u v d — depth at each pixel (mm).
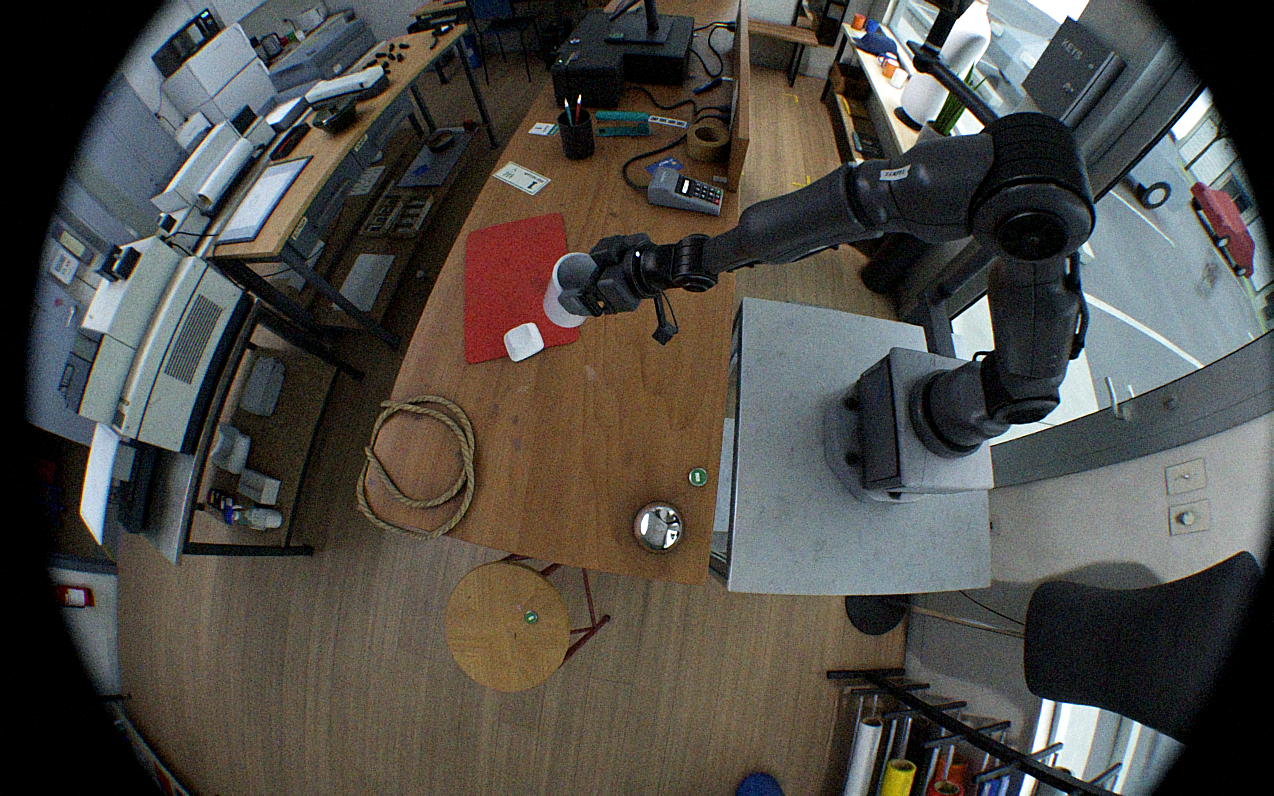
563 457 608
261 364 1399
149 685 894
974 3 828
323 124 1034
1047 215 120
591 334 684
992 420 358
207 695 1019
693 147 828
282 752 1009
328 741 1087
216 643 1151
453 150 1981
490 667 767
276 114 1271
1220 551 259
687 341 683
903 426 457
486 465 599
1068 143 107
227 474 1297
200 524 1365
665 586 1438
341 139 1111
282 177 1040
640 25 957
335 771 1032
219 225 984
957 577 545
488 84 2617
